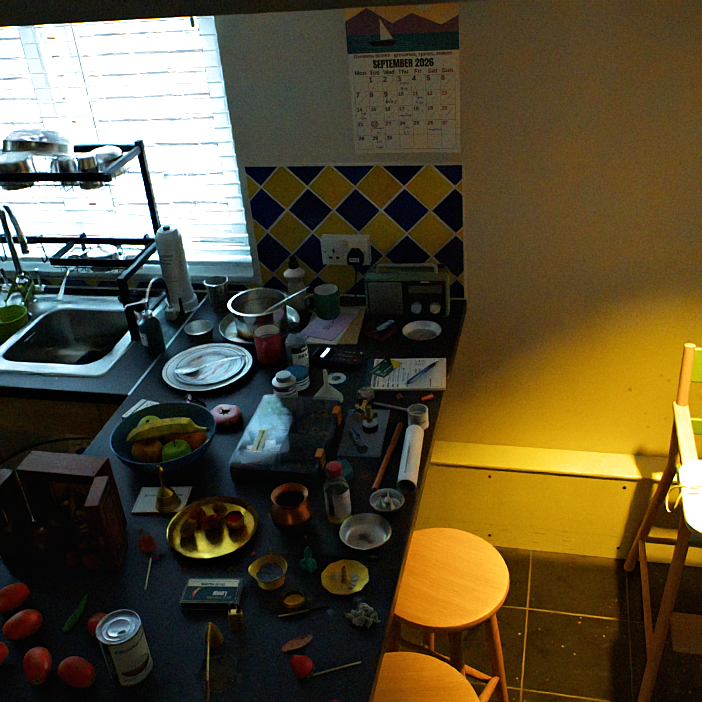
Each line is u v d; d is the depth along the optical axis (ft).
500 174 7.873
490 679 7.261
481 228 8.191
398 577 5.473
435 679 5.771
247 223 8.769
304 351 7.543
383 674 5.844
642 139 7.414
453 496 9.529
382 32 7.448
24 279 9.280
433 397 7.123
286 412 6.845
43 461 5.852
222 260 9.197
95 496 5.474
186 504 6.253
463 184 7.974
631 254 7.972
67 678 4.873
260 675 4.907
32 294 9.345
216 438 6.941
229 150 8.924
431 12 7.267
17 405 8.096
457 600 6.349
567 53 7.198
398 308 8.279
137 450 6.565
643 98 7.239
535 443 9.334
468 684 5.710
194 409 6.959
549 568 9.401
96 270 8.681
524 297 8.460
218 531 5.977
